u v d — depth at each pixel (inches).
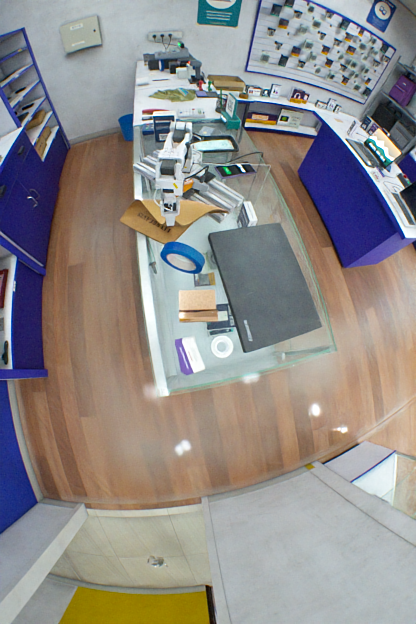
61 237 63.42
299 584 11.58
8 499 26.24
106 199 68.58
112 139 79.33
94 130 75.21
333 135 46.86
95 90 55.29
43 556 15.90
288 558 18.18
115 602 20.53
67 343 54.53
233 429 51.75
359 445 48.13
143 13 27.25
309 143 89.18
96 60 41.88
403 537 10.48
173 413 52.00
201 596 26.96
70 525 30.23
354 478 34.52
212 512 37.71
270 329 21.49
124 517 41.18
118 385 52.84
